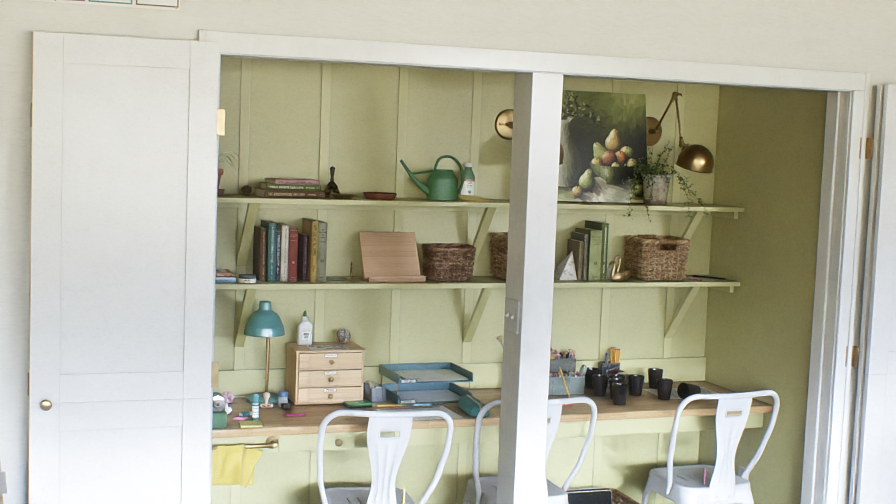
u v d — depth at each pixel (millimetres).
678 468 5392
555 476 5556
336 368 4934
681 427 5189
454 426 4768
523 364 4394
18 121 3763
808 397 4986
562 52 4349
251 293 4801
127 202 3803
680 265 5414
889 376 4832
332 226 5099
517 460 4422
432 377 5095
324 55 4048
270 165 4989
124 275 3821
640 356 5645
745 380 5448
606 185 5409
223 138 4915
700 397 4983
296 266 4881
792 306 5137
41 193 3710
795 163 5124
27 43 3750
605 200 5403
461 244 5246
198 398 3925
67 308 3774
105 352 3823
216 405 4475
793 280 5132
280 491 5130
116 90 3761
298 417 4701
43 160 3703
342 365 4937
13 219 3784
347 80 5063
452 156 5102
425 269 5148
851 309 4846
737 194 5514
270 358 5063
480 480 5087
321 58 4047
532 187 4342
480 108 5264
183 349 3902
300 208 5028
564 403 4800
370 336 5200
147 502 3909
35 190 3703
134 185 3805
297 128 5012
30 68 3760
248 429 4496
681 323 5702
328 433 4669
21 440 3853
